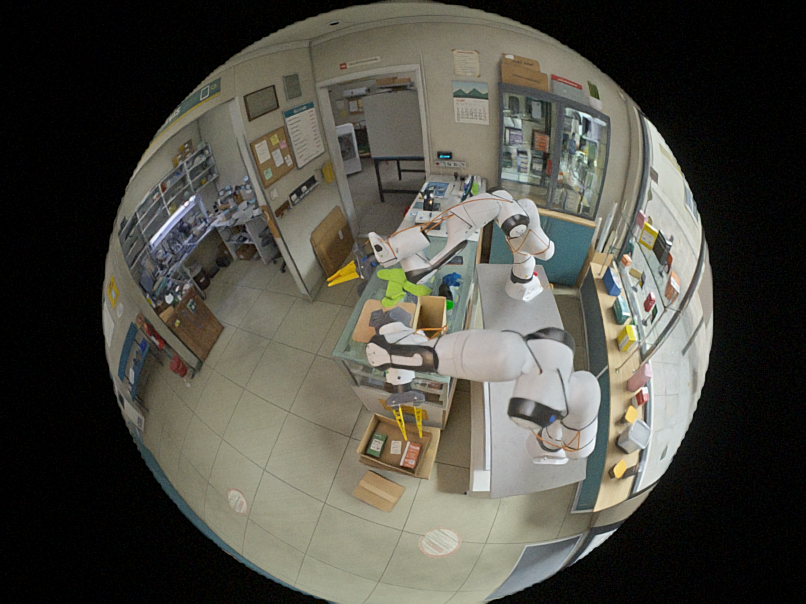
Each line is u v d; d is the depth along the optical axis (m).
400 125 2.897
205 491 1.334
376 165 3.500
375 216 3.745
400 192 3.776
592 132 1.323
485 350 0.477
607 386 1.433
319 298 2.785
